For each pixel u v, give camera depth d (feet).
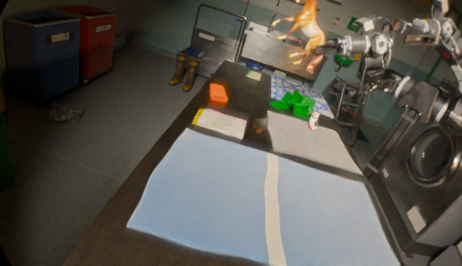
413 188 5.780
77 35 6.244
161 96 8.757
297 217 1.747
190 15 11.675
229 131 2.497
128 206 1.423
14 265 2.774
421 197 5.408
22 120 5.453
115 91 8.090
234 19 11.499
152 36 12.489
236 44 12.015
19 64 5.397
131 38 12.598
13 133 4.988
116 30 10.928
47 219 3.701
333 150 2.870
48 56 5.510
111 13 7.810
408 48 10.861
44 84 5.721
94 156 5.311
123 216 1.355
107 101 7.411
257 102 3.472
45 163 4.661
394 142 3.161
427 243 5.171
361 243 1.687
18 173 4.196
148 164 1.780
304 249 1.514
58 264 3.175
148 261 1.180
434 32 1.774
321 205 1.937
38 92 5.744
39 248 3.241
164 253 1.245
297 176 2.186
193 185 1.720
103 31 7.395
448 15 9.340
